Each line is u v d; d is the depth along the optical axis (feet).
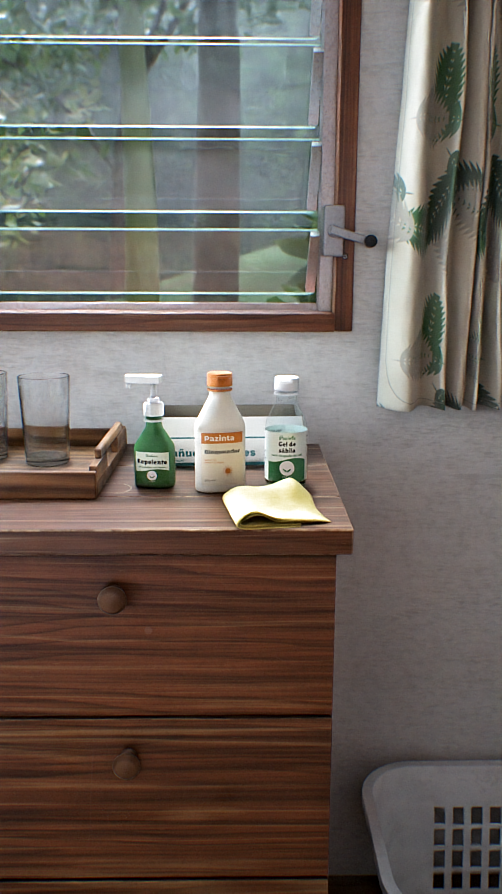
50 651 3.294
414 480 4.669
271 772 3.433
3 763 3.403
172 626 3.278
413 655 4.912
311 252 4.495
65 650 3.294
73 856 3.508
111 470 3.913
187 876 3.541
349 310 4.423
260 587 3.247
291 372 4.519
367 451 4.626
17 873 3.522
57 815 3.462
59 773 3.418
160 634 3.285
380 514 4.711
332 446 4.617
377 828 4.363
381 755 5.059
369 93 4.205
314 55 4.210
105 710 3.356
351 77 4.162
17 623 3.265
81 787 3.434
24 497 3.506
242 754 3.412
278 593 3.254
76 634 3.279
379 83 4.195
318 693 3.355
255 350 4.489
